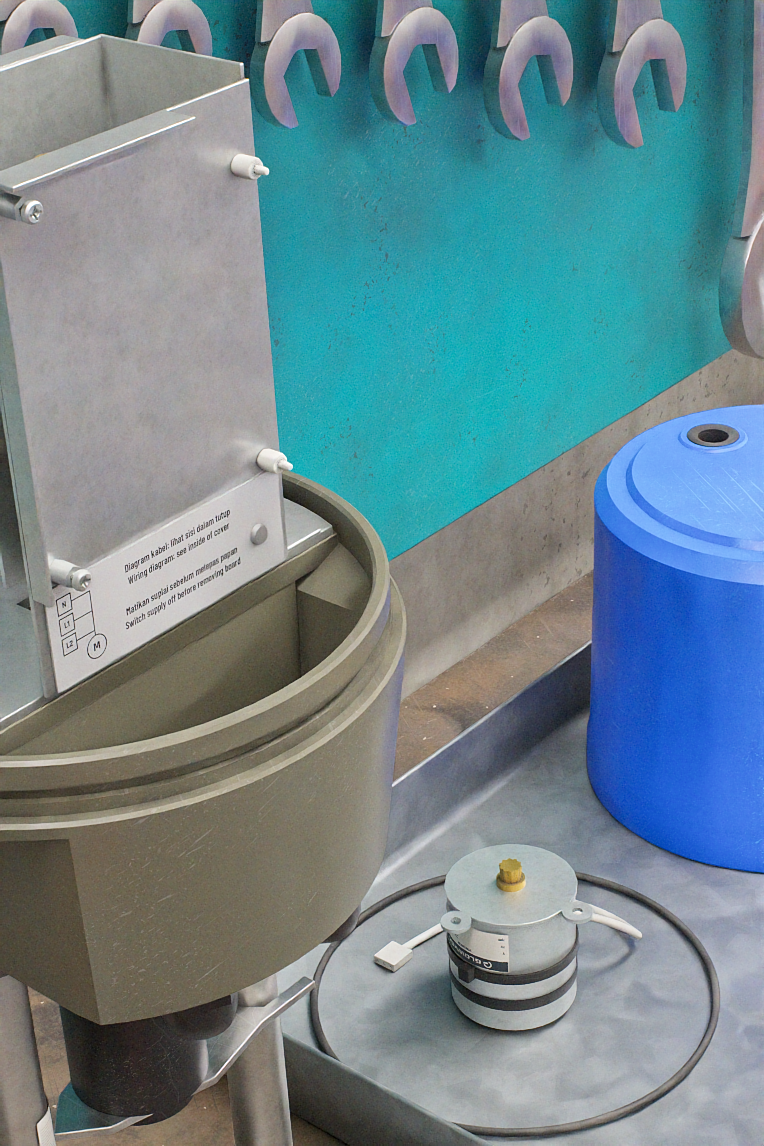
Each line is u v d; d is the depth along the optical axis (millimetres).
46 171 524
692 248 1255
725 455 1073
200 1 908
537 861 973
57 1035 988
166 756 558
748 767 1033
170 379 589
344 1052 965
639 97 1171
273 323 999
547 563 1308
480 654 1249
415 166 1045
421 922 1040
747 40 1185
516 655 1247
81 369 563
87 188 547
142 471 591
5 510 631
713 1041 958
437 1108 932
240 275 599
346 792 602
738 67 1238
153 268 573
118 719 615
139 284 570
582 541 1330
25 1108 662
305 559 658
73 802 557
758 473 1055
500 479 1173
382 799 633
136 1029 679
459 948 958
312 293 1014
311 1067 909
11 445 551
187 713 637
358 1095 894
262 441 625
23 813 559
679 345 1274
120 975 588
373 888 1064
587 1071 946
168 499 602
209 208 582
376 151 1020
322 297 1020
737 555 995
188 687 634
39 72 595
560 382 1191
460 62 1049
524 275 1137
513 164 1103
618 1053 955
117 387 575
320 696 583
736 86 1242
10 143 595
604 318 1206
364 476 1083
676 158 1216
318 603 657
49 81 599
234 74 581
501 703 1205
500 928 939
